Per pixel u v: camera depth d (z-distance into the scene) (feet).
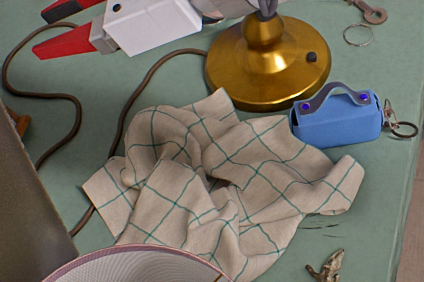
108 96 3.163
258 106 3.054
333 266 2.666
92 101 3.151
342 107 2.883
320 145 2.946
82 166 2.968
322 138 2.919
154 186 2.792
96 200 2.849
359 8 3.393
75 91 3.185
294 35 3.201
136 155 2.860
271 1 1.773
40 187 2.433
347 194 2.791
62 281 2.121
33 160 2.991
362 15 3.369
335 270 2.664
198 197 2.733
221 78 3.111
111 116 3.103
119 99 3.151
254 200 2.828
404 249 5.585
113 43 1.860
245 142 2.946
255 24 2.989
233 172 2.831
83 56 3.295
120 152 3.001
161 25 1.821
